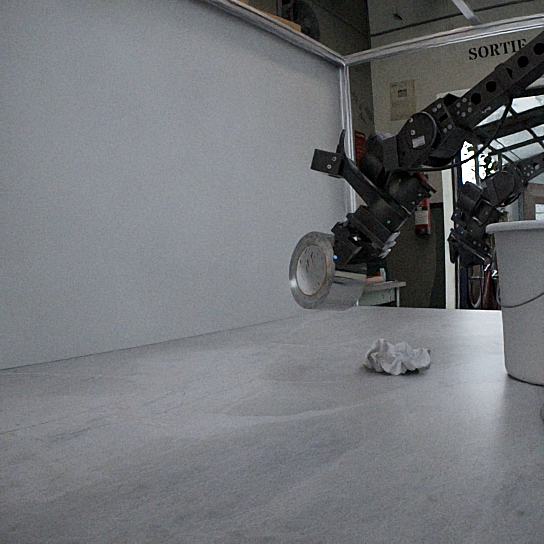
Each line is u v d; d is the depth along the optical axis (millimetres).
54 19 1085
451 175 3504
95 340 1207
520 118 5707
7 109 1010
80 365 1071
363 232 694
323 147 2023
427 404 732
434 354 1089
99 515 417
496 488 438
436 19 3250
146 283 1336
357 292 762
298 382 908
